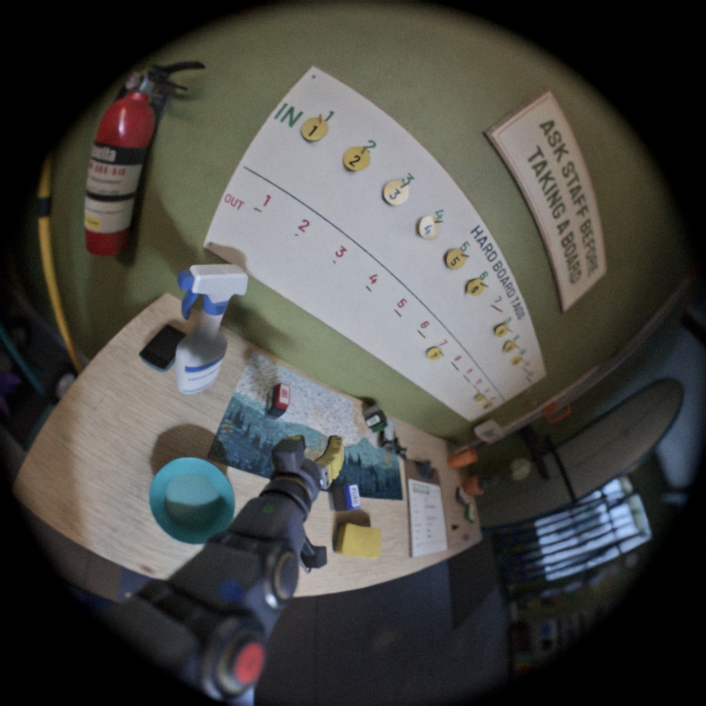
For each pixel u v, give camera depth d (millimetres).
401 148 202
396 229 297
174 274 341
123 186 141
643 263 200
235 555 65
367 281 366
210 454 275
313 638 471
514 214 257
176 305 370
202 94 105
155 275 334
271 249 318
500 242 301
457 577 1279
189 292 173
